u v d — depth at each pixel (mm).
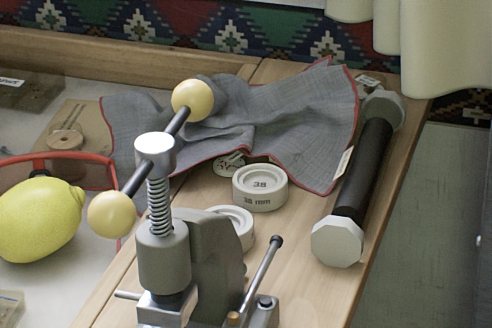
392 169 1169
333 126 1180
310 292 1013
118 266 1050
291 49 1373
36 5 1450
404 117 1212
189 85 829
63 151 1227
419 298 1505
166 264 808
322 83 1209
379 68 1351
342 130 1170
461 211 1418
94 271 1130
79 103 1399
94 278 1121
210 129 1226
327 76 1206
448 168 1393
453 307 1496
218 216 874
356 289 1016
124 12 1416
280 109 1227
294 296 1009
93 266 1136
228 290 921
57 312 1081
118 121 1260
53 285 1114
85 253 1154
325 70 1208
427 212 1434
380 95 1204
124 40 1419
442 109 1354
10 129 1354
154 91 1419
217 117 1232
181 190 1148
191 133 1222
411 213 1442
